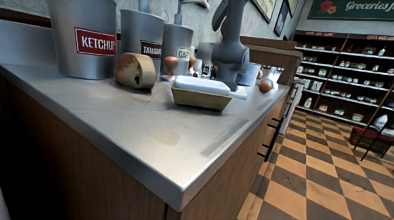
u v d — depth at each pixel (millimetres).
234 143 241
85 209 307
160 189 155
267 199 1325
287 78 1112
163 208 167
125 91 368
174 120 267
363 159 2312
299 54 1042
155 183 158
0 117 442
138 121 242
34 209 586
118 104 290
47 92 286
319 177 1729
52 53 468
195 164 172
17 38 408
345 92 4022
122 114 255
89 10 359
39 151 401
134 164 171
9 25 392
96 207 273
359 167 2079
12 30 398
